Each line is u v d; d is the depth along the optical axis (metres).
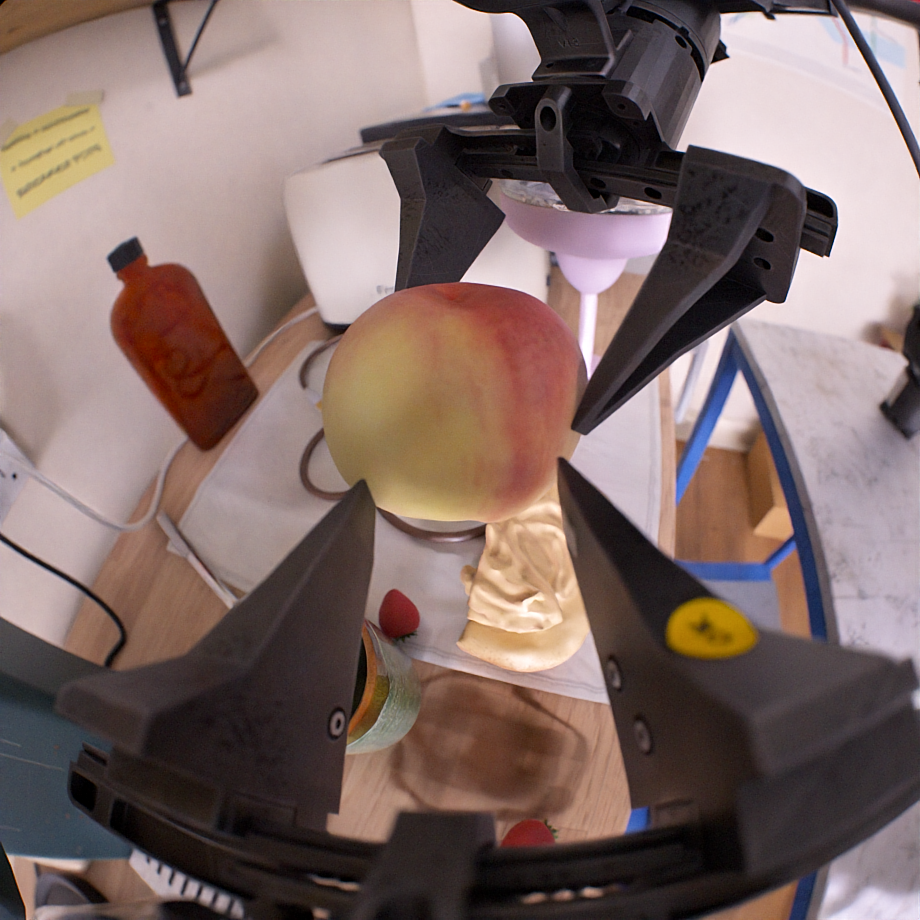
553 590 0.195
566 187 0.111
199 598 0.258
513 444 0.098
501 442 0.098
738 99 0.504
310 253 0.358
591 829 0.148
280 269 0.519
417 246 0.137
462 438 0.097
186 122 0.277
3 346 0.181
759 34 0.338
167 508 0.318
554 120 0.093
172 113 0.253
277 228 0.487
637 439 0.294
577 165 0.107
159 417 0.383
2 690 0.073
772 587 0.715
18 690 0.082
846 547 0.217
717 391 0.470
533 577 0.191
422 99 0.728
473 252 0.160
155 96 0.220
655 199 0.099
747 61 0.413
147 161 0.258
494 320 0.097
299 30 0.337
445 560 0.256
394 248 0.336
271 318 0.530
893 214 0.482
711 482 1.260
